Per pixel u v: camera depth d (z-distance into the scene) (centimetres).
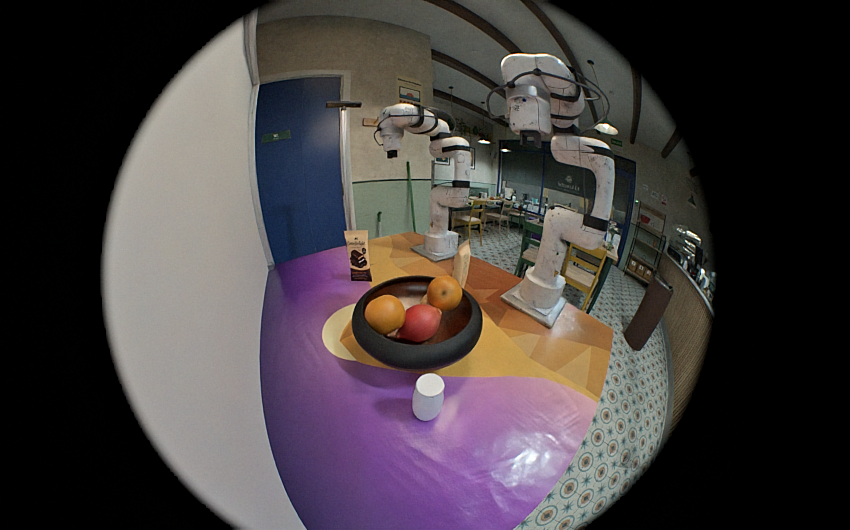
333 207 136.5
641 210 153.2
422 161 159.9
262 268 61.5
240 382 19.4
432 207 73.9
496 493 11.3
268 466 11.5
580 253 177.0
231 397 14.7
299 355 34.9
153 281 6.0
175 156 6.9
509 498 9.8
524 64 11.3
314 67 68.9
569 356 30.8
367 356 36.3
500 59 105.5
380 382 31.0
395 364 25.1
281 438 18.1
